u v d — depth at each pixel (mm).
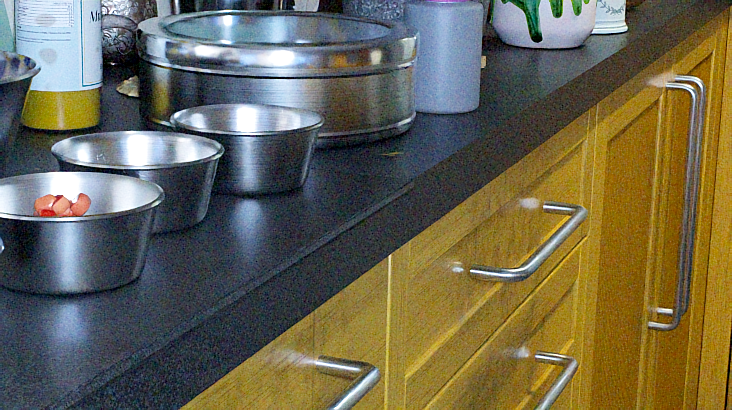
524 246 1294
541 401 1248
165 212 784
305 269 783
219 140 862
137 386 623
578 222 1279
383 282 939
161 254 756
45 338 630
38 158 960
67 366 599
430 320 1060
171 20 1096
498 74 1336
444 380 1092
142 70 1050
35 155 968
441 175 988
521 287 1280
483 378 1195
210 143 832
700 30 2092
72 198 749
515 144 1160
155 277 718
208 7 1236
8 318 654
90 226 671
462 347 1128
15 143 1002
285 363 803
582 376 1572
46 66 1024
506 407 1297
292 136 869
